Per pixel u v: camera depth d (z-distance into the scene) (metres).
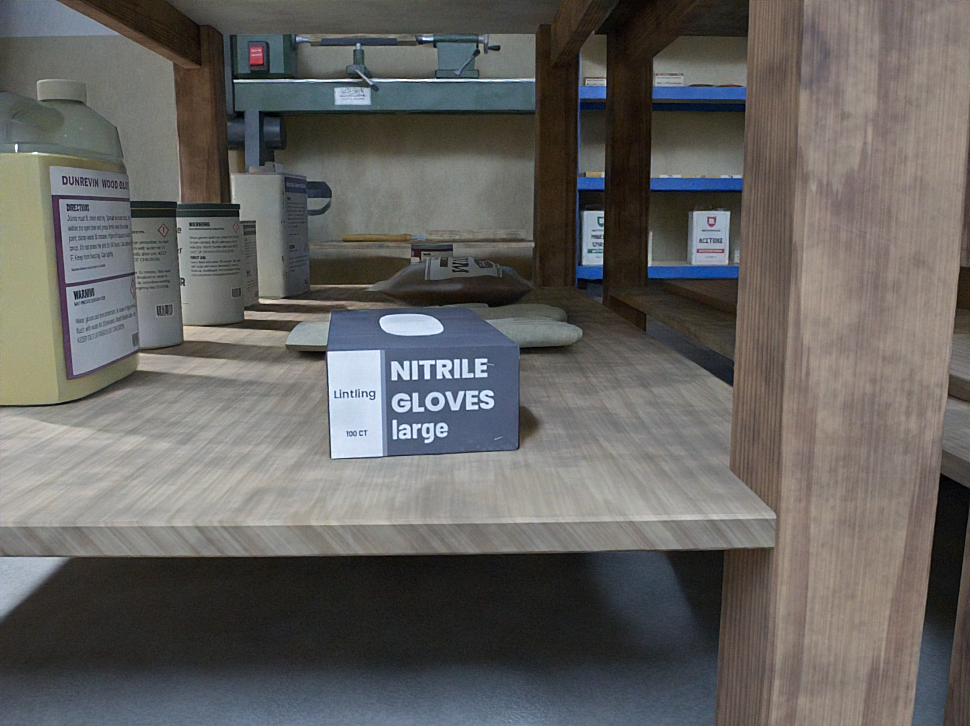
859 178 0.401
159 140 3.848
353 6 1.589
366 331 0.607
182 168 1.770
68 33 3.752
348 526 0.427
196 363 0.888
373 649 0.685
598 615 0.743
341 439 0.533
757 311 0.461
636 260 1.835
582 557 0.871
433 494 0.468
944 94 0.395
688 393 0.732
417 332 0.598
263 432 0.603
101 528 0.424
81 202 0.695
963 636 0.527
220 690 0.623
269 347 0.996
